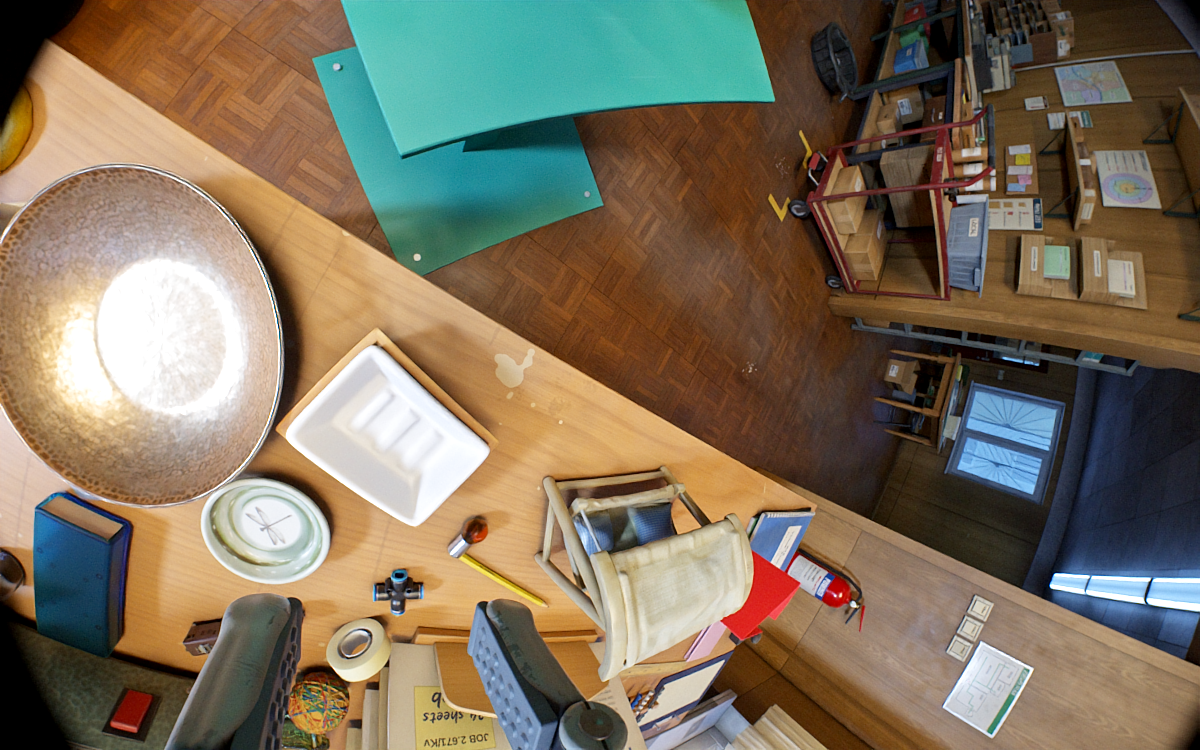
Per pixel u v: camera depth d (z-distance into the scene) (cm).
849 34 176.4
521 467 29.8
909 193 146.2
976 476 387.0
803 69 149.5
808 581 129.5
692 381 144.2
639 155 106.1
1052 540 267.7
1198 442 81.0
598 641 41.9
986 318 128.2
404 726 18.2
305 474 19.3
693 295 134.0
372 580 23.2
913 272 169.4
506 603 6.8
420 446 22.1
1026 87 134.4
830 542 144.1
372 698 22.1
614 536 32.9
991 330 130.7
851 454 312.6
